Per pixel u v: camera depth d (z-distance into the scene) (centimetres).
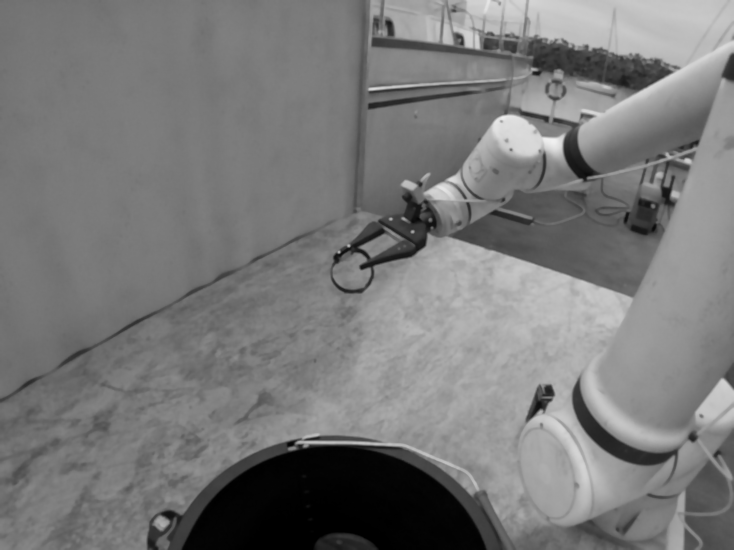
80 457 69.4
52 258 82.7
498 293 130.3
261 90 118.8
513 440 81.2
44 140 72.3
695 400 36.0
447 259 148.4
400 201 270.2
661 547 56.7
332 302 121.8
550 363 102.2
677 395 36.0
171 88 94.6
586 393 45.1
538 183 72.3
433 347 106.4
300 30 122.2
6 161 67.4
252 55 111.0
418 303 123.4
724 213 27.9
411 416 86.4
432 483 45.1
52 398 81.0
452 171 333.4
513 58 370.7
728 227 27.8
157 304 112.3
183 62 93.9
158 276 109.8
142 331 104.8
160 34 86.1
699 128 44.2
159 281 110.6
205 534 39.5
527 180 71.2
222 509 42.2
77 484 64.3
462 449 79.2
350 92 155.1
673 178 397.8
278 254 145.5
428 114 247.4
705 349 32.5
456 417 86.5
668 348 35.0
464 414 87.2
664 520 56.6
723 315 30.3
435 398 91.1
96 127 81.8
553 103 1068.3
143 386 88.1
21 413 75.7
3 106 63.1
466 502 42.0
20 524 55.4
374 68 184.7
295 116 135.6
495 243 377.1
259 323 111.3
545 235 401.0
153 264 107.2
